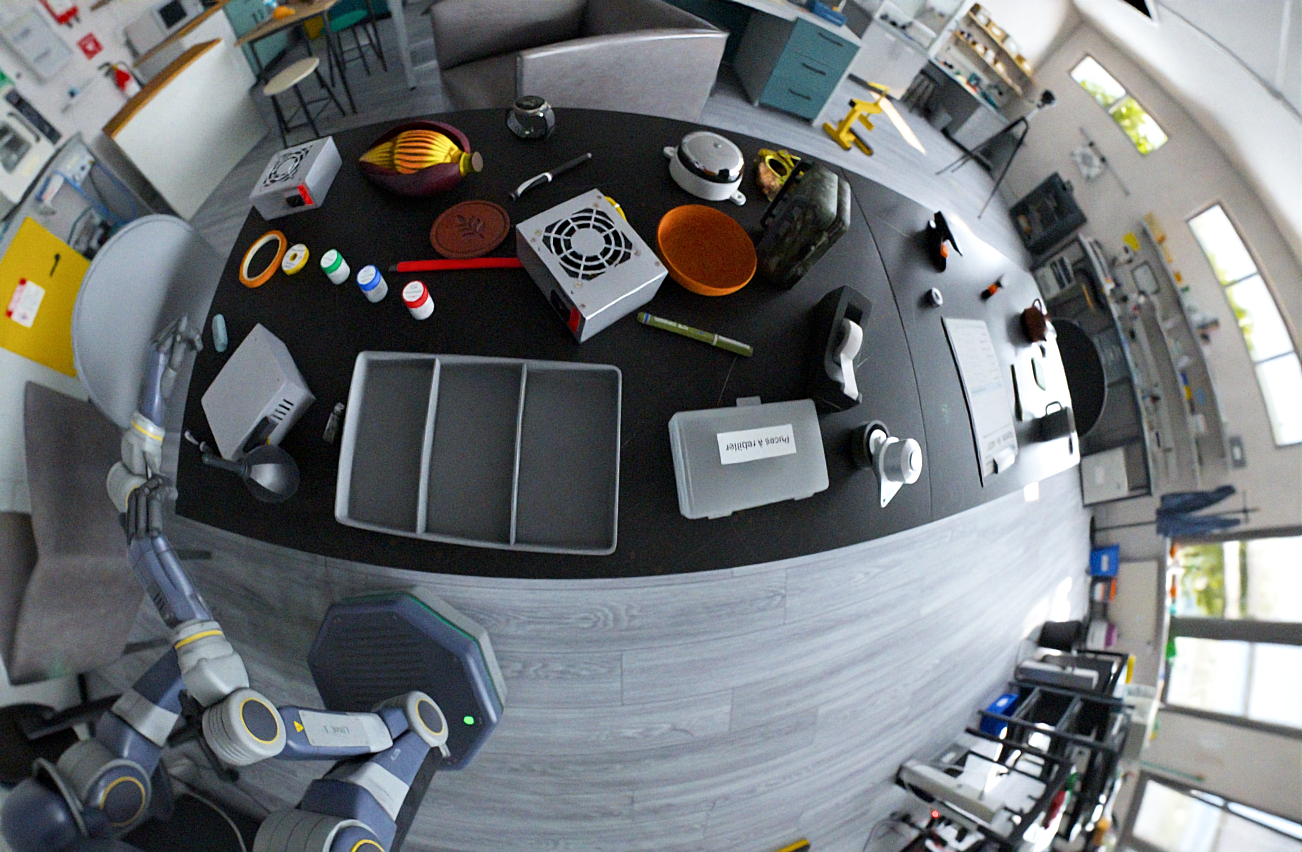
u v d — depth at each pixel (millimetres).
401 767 271
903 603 1127
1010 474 483
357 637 693
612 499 361
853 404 393
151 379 234
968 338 538
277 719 174
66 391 544
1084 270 1544
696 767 896
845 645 1064
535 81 692
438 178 404
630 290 377
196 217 1157
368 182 452
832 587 1118
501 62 928
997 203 2421
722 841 781
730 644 1036
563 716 918
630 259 385
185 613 156
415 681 688
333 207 435
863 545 1171
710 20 1344
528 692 929
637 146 523
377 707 378
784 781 885
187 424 322
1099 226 1334
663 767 890
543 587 1025
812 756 923
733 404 429
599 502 381
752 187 532
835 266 514
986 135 2186
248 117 1143
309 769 666
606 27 909
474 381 396
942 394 490
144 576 139
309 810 140
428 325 408
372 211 439
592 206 392
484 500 367
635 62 770
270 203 387
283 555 910
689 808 836
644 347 433
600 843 757
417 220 442
